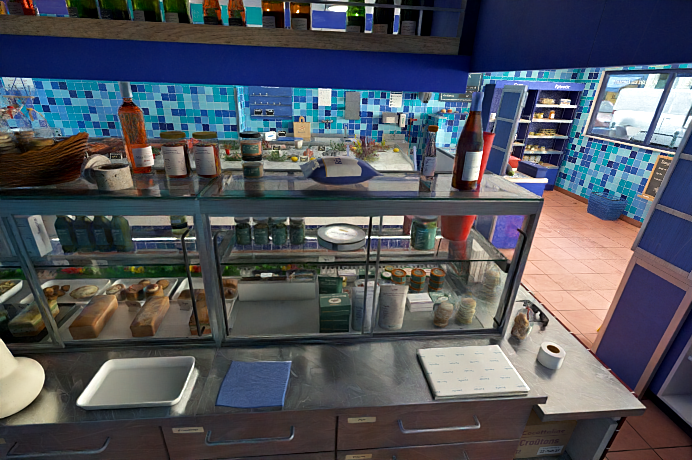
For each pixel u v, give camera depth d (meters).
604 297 3.184
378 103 5.871
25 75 0.870
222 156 3.568
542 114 6.188
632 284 2.153
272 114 5.754
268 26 1.153
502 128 3.582
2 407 0.860
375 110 5.914
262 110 5.737
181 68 0.895
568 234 4.541
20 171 0.930
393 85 0.959
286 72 0.921
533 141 6.383
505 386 1.029
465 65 0.954
